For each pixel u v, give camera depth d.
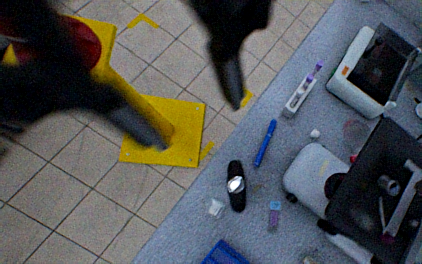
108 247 0.942
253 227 0.358
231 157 0.369
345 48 0.472
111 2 1.129
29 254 0.873
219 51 0.080
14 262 0.857
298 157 0.359
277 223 0.369
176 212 0.333
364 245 0.202
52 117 0.975
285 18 1.384
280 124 0.402
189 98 1.142
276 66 1.306
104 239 0.943
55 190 0.931
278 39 1.345
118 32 1.111
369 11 0.509
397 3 0.545
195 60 1.187
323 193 0.341
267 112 0.400
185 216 0.335
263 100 0.402
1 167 0.899
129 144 1.022
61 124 0.979
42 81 0.052
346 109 0.445
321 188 0.342
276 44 1.333
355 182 0.211
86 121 1.005
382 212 0.209
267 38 1.325
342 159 0.422
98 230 0.944
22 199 0.898
